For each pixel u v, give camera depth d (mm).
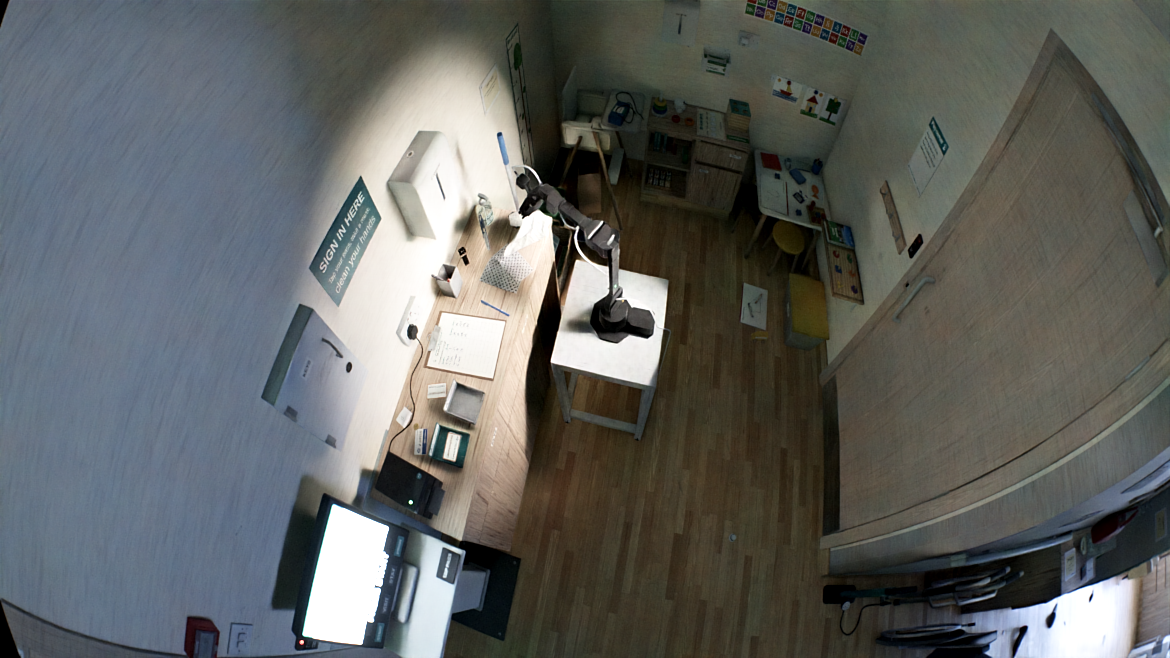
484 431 1343
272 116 623
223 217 542
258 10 486
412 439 1318
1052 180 597
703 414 2321
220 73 445
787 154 2728
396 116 1105
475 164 1759
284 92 639
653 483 2139
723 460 2190
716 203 2896
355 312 1076
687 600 1839
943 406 1150
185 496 449
